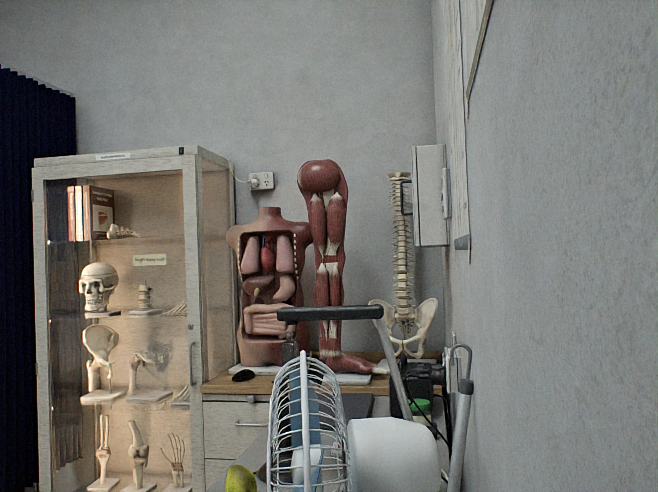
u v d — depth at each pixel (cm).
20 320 223.0
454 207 107.0
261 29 252.4
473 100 60.5
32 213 233.4
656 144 13.6
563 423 24.6
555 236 24.6
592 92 18.4
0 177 216.0
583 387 21.1
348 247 242.6
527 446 34.6
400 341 210.3
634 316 15.5
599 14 17.4
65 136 256.1
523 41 30.2
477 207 61.2
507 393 42.9
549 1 23.9
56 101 252.0
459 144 84.4
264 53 251.9
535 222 29.0
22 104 230.5
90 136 269.1
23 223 228.9
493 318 50.2
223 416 203.5
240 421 202.1
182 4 260.5
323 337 207.3
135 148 264.1
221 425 203.6
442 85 144.3
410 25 238.8
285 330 222.7
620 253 16.4
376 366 203.8
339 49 244.9
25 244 228.8
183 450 233.3
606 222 17.6
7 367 217.8
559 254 24.0
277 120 250.1
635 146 14.9
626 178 15.7
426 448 57.6
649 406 14.7
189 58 259.3
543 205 26.9
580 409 21.7
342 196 206.8
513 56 33.6
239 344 226.9
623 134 15.8
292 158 248.4
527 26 28.9
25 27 277.5
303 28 248.4
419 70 237.7
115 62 267.0
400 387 104.9
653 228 14.0
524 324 33.8
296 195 247.7
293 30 249.3
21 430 221.1
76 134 270.6
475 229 64.9
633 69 14.8
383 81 240.7
